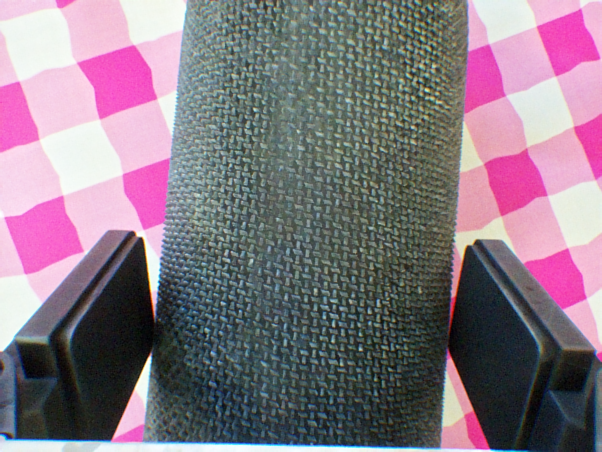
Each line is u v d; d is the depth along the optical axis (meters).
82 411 0.077
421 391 0.099
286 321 0.089
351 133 0.092
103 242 0.098
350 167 0.092
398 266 0.095
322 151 0.091
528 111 0.176
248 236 0.093
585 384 0.075
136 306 0.102
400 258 0.095
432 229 0.100
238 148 0.095
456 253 0.171
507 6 0.177
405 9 0.095
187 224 0.101
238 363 0.092
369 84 0.093
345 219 0.090
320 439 0.089
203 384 0.093
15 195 0.155
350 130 0.091
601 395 0.065
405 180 0.095
